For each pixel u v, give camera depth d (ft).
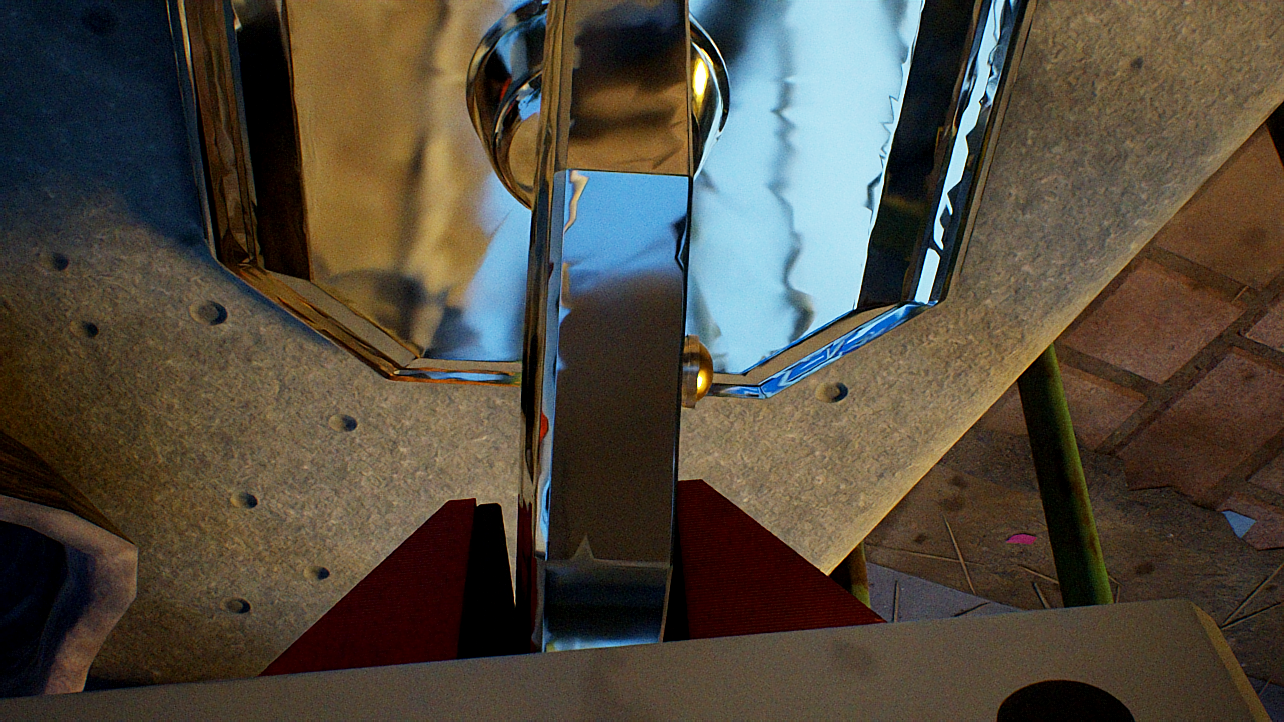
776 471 0.804
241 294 0.718
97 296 0.718
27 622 0.792
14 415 0.773
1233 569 5.487
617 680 0.269
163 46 0.625
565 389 0.317
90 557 0.702
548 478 0.317
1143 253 4.503
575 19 0.350
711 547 0.422
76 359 0.747
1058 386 1.517
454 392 0.763
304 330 0.734
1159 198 0.681
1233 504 5.253
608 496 0.318
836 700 0.261
